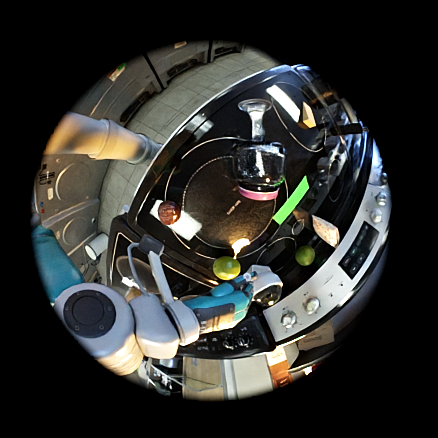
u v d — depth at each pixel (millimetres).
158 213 199
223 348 229
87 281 1211
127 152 225
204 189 202
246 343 195
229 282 103
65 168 254
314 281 211
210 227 235
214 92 616
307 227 256
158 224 226
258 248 268
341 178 186
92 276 1429
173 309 59
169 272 290
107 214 1100
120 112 416
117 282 335
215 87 579
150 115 682
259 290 211
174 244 249
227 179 196
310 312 154
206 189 202
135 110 576
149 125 739
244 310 82
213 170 188
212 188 202
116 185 965
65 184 323
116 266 286
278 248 276
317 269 240
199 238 245
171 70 309
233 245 258
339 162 162
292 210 229
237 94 116
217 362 467
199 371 404
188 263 274
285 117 134
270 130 153
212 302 76
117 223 216
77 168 395
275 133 155
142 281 315
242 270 300
